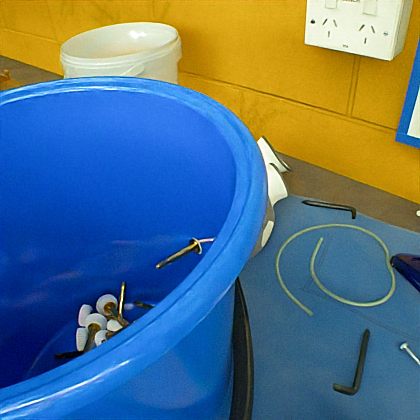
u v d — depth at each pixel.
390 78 0.500
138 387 0.161
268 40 0.590
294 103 0.622
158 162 0.320
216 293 0.142
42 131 0.315
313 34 0.489
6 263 0.350
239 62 0.649
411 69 0.476
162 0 0.684
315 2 0.465
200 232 0.329
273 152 0.575
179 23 0.688
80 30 0.899
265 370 0.388
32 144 0.318
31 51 1.118
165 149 0.307
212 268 0.145
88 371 0.117
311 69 0.569
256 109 0.680
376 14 0.426
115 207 0.369
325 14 0.465
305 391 0.369
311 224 0.548
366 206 0.571
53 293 0.403
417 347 0.394
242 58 0.641
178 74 0.762
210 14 0.634
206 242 0.327
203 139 0.264
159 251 0.392
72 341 0.419
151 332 0.127
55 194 0.350
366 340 0.399
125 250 0.403
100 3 0.799
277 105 0.646
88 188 0.355
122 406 0.162
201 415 0.244
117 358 0.120
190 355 0.184
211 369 0.223
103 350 0.126
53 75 1.077
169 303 0.138
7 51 1.229
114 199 0.363
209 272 0.144
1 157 0.311
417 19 0.441
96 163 0.340
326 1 0.452
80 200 0.361
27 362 0.394
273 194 0.525
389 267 0.474
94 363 0.119
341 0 0.443
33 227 0.356
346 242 0.517
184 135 0.283
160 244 0.384
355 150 0.594
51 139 0.321
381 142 0.558
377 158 0.576
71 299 0.421
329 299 0.449
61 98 0.303
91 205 0.367
